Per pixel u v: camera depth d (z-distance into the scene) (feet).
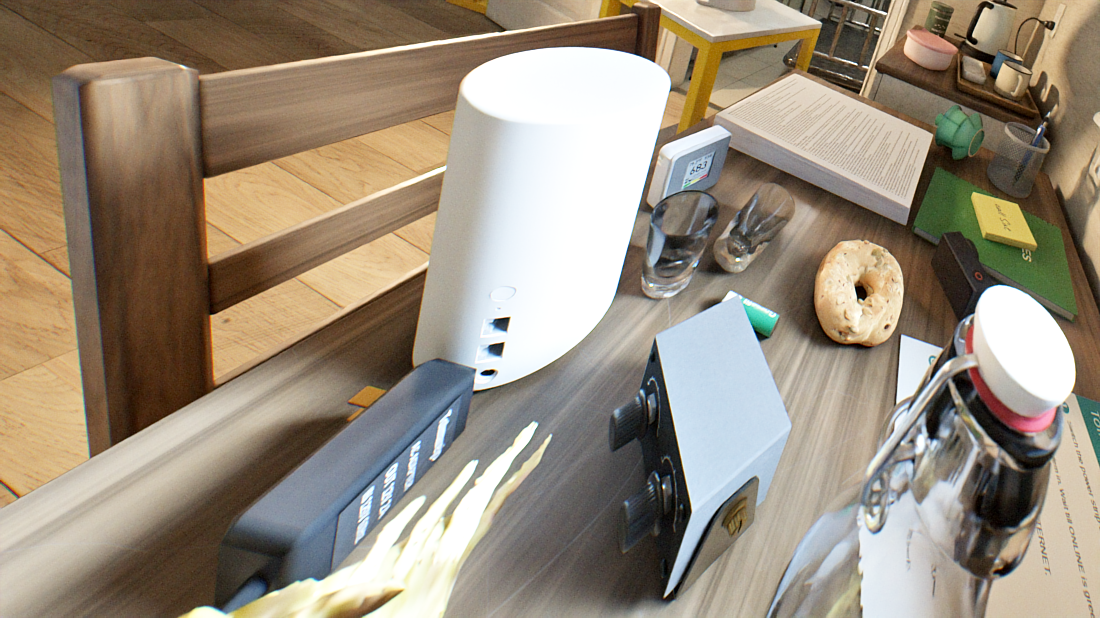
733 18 2.829
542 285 0.693
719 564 0.613
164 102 0.722
